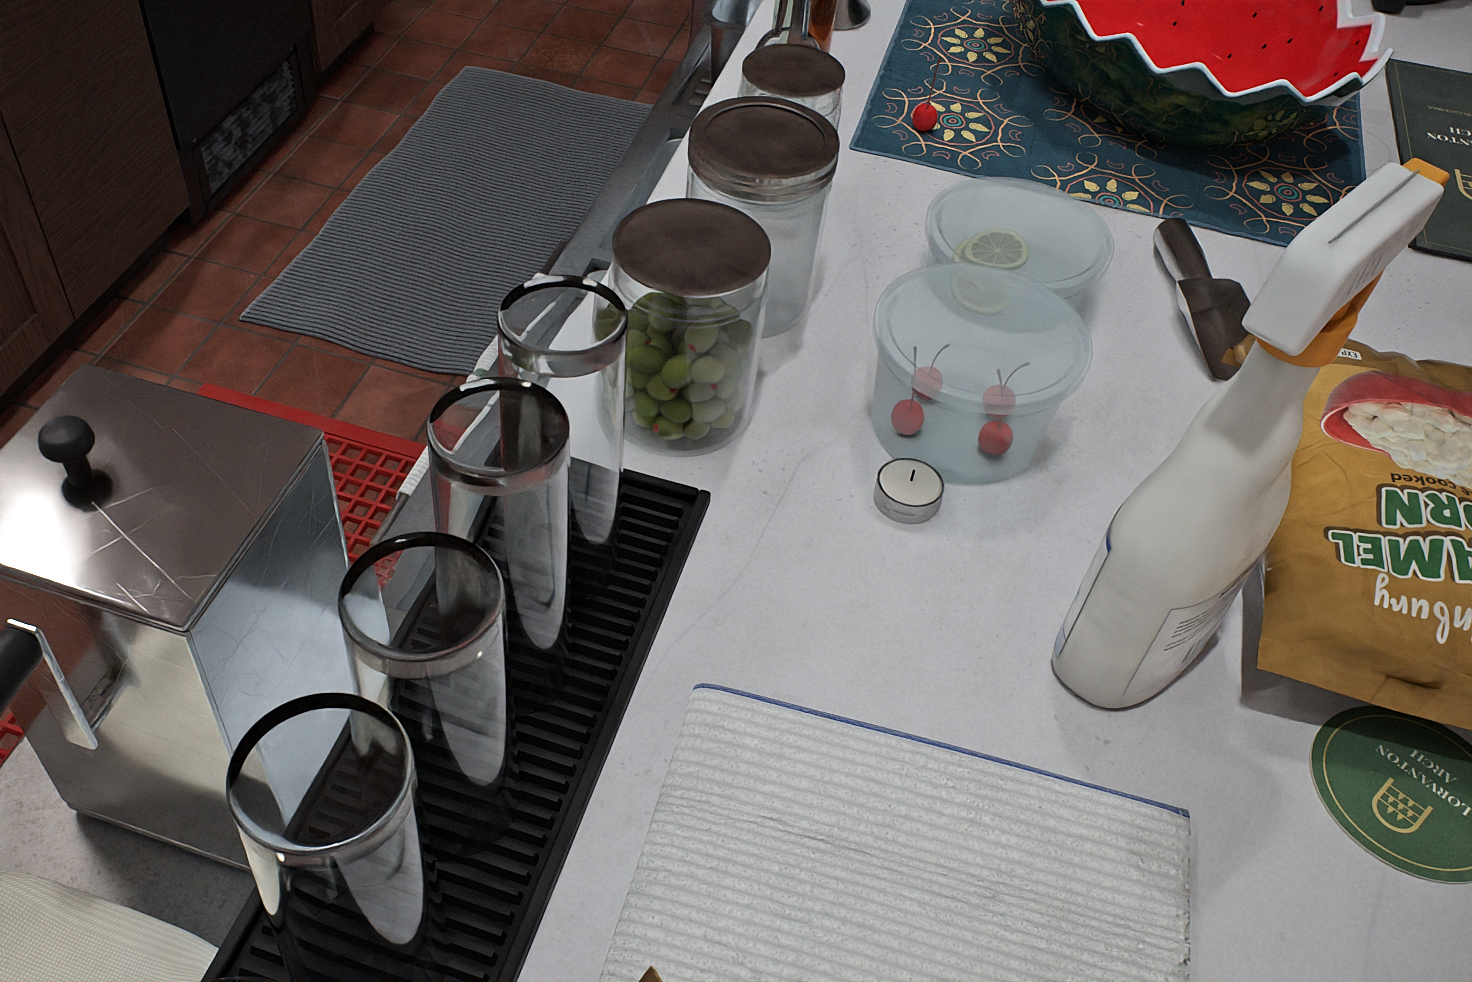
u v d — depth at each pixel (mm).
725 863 568
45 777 847
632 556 691
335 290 2491
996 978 540
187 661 626
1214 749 633
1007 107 1025
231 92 2524
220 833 769
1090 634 617
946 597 689
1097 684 630
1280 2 1025
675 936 545
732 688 632
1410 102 1050
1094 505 740
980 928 554
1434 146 1006
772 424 773
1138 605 585
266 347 2382
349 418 2266
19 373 2145
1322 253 468
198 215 2552
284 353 2373
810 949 544
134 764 737
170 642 618
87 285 2254
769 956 541
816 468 750
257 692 699
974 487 745
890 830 583
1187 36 1078
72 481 659
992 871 572
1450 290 893
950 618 680
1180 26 1082
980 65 1068
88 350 2354
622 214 1447
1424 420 696
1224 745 635
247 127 2642
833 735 614
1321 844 601
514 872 563
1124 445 774
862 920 554
